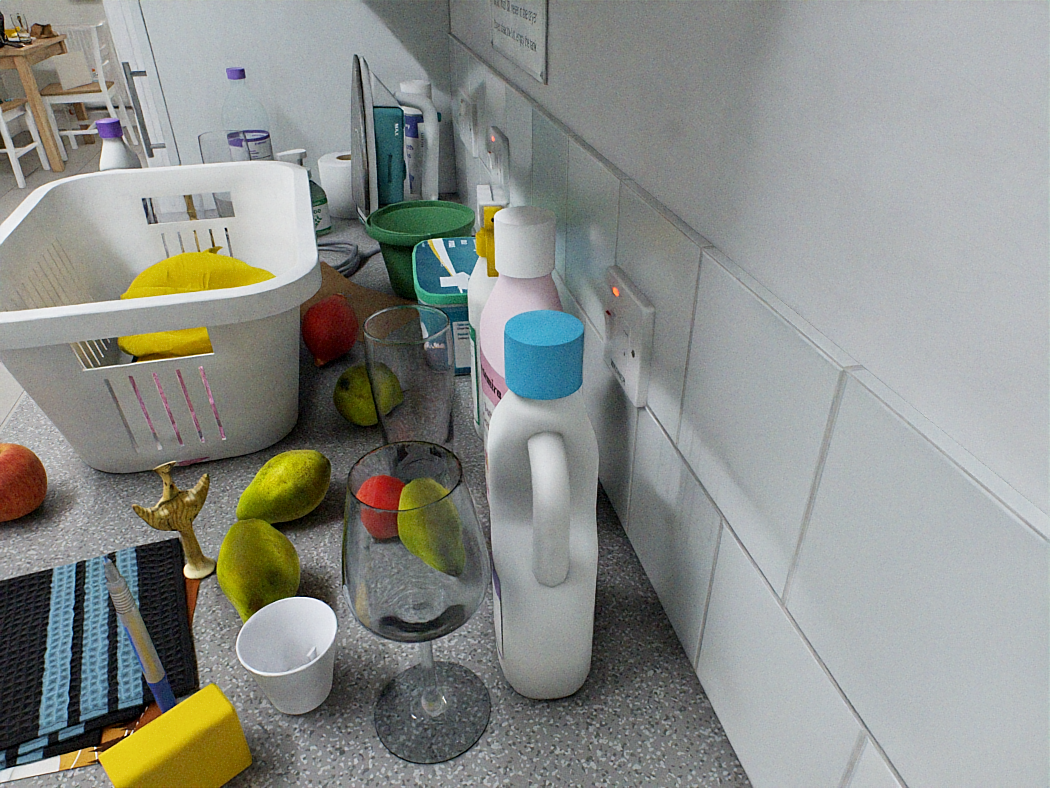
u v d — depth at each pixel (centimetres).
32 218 82.2
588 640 50.9
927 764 30.0
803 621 38.2
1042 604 23.6
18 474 66.1
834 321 33.9
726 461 44.7
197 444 74.3
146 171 95.8
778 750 42.7
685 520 52.3
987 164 24.6
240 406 72.7
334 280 113.9
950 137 26.0
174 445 73.6
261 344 69.3
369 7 134.4
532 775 47.8
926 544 28.5
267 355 70.5
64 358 64.2
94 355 87.3
